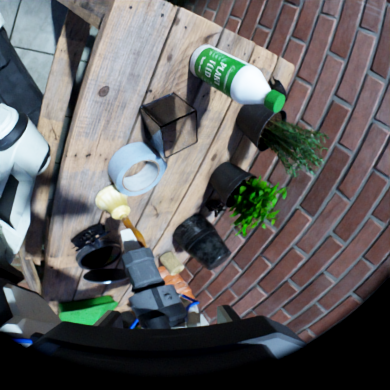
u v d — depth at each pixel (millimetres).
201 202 795
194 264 948
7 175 522
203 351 56
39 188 1039
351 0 632
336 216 577
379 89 547
